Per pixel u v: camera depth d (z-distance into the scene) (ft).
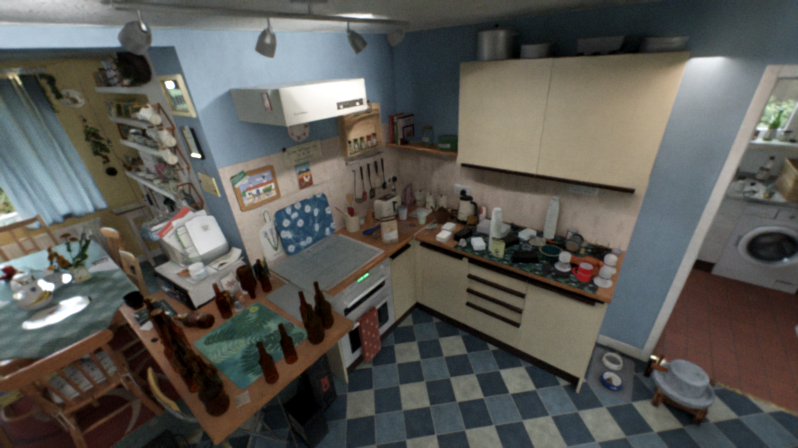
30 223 10.442
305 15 3.387
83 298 7.746
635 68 5.244
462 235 8.159
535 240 7.736
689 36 5.040
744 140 5.480
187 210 6.831
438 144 8.717
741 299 9.916
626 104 5.507
